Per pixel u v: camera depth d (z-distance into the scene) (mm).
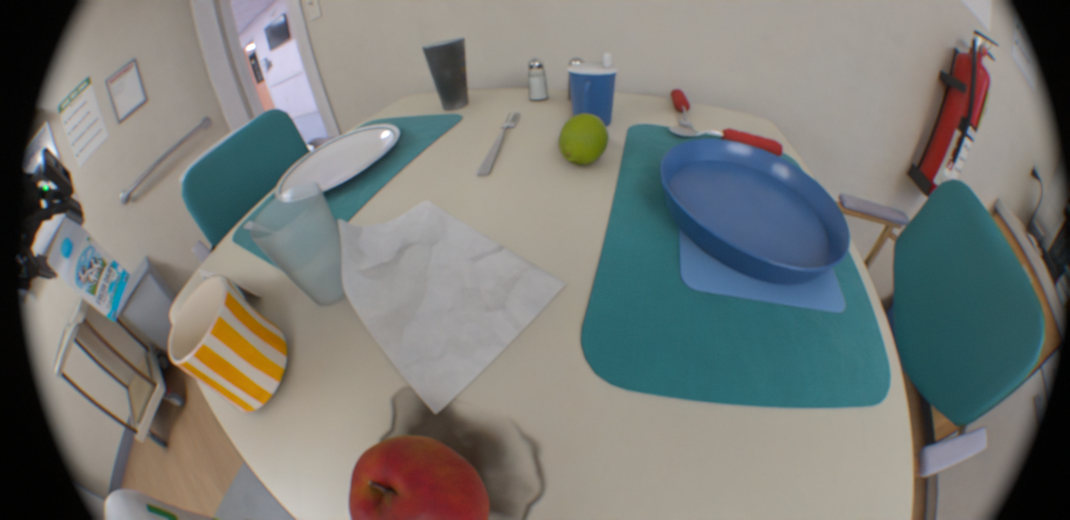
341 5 586
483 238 283
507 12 556
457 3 558
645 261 249
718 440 142
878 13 225
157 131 642
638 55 554
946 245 214
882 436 98
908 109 312
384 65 723
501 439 158
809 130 505
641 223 284
